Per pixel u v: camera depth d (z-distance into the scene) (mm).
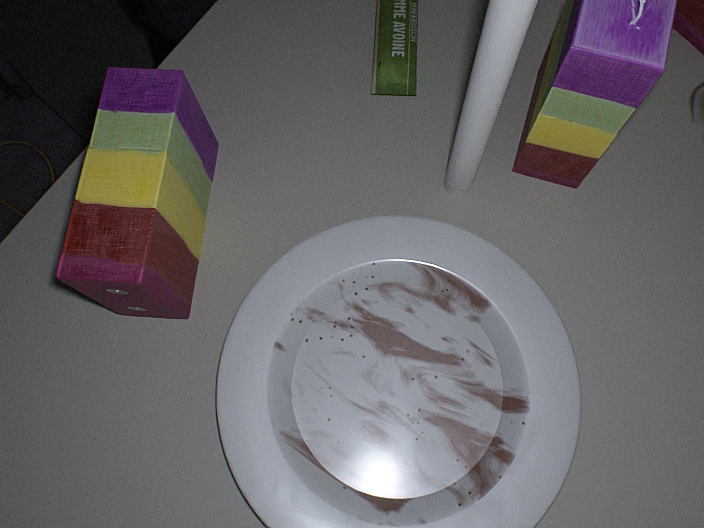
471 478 361
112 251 329
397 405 380
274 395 376
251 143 451
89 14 1422
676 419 378
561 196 431
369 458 370
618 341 395
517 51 282
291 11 491
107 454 380
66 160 781
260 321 387
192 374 395
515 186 434
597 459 372
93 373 397
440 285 401
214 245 425
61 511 369
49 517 369
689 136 444
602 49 305
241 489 352
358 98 462
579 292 407
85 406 390
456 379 385
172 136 356
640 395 384
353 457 371
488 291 391
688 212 424
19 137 794
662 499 363
